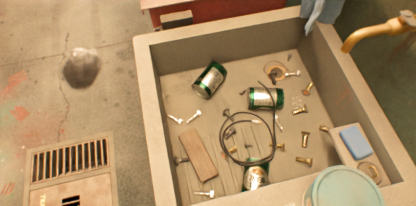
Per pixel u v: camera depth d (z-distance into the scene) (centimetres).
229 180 81.7
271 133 87.5
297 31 94.4
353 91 75.2
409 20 48.9
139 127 164.9
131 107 171.1
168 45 85.1
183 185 81.1
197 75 98.8
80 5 212.4
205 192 78.4
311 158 82.0
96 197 146.6
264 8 96.0
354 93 74.9
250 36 90.8
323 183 51.9
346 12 78.5
